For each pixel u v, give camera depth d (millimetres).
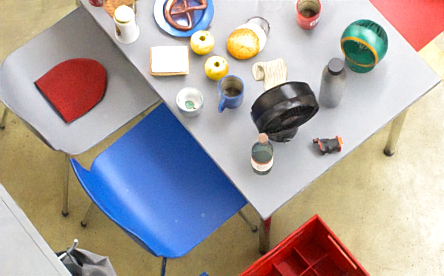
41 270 2847
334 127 4110
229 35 4228
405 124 4893
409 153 4850
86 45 4516
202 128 4110
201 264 4698
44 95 4458
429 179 4813
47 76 4465
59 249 4721
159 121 4397
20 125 4898
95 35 4528
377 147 4859
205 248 4720
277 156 4075
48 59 4498
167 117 4403
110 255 4712
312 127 4110
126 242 4729
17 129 4892
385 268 4690
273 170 4058
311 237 4706
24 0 5089
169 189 4334
